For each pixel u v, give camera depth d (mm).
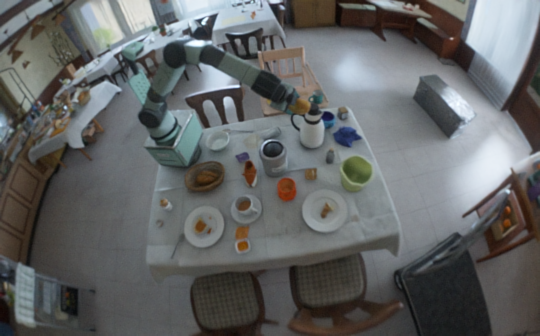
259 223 914
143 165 2226
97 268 1560
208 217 951
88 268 1559
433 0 2634
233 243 877
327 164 1033
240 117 1590
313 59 2989
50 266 1557
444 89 1853
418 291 951
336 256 915
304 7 3420
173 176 1121
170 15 3431
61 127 1801
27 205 1804
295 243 844
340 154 1056
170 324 1267
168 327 1251
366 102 2315
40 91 2851
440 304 852
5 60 1458
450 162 1704
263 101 1344
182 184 1082
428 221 1446
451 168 1665
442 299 866
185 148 1008
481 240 1194
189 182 1042
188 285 1453
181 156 985
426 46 3188
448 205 1473
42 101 2958
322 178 995
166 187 1086
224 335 874
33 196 1973
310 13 3535
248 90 2699
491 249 957
